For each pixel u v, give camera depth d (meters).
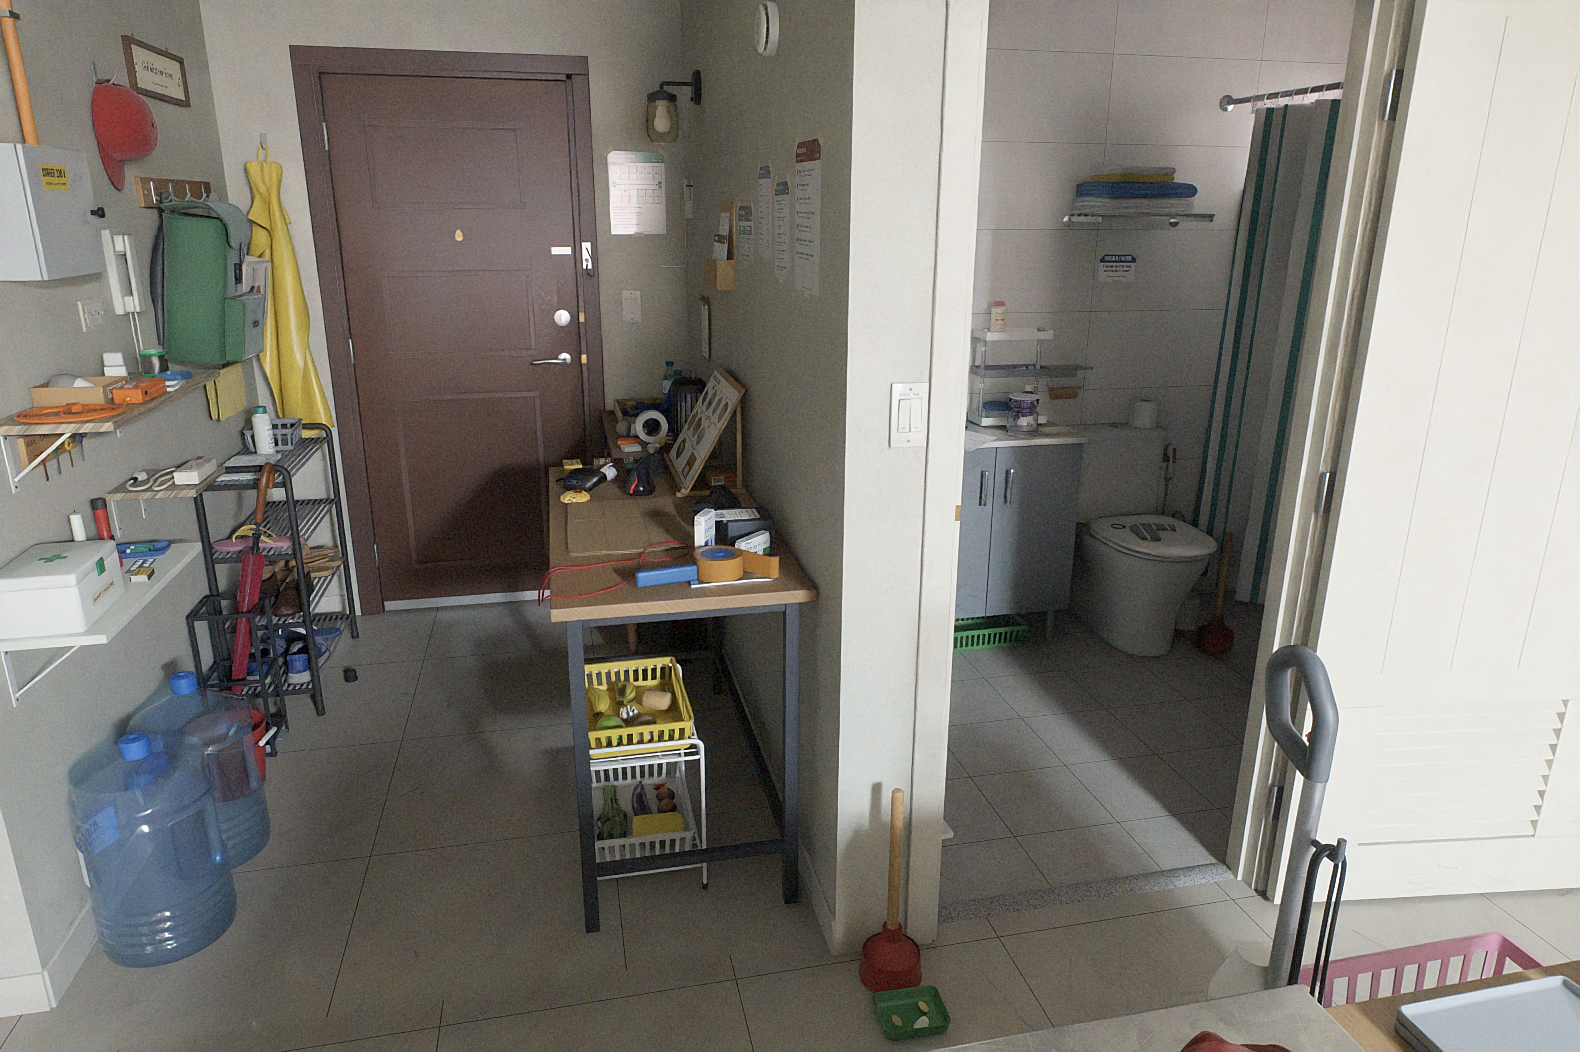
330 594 4.042
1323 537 2.203
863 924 2.237
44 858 2.089
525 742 3.125
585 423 4.073
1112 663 3.697
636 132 3.807
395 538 4.036
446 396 3.921
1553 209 1.967
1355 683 2.240
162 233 2.823
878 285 1.834
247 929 2.311
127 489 2.501
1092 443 3.847
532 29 3.632
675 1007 2.094
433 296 3.812
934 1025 2.012
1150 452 3.915
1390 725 2.298
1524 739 2.333
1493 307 2.015
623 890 2.451
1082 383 3.967
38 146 2.051
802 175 2.101
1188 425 4.128
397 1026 2.040
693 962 2.219
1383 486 2.107
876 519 1.965
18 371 2.106
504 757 3.039
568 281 3.905
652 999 2.114
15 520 2.059
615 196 3.855
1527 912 2.395
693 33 3.445
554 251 3.861
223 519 3.308
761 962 2.220
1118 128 3.706
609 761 2.740
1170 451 4.076
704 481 2.998
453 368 3.901
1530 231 1.976
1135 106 3.697
